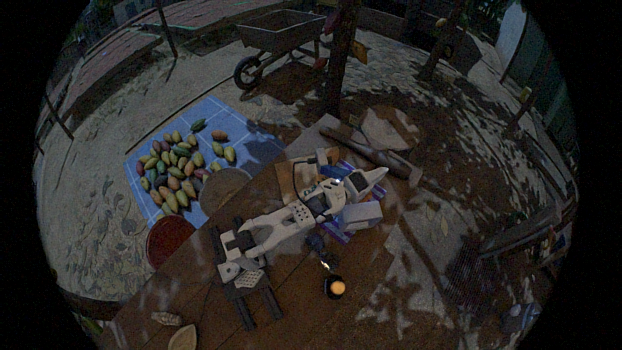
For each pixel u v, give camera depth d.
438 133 1.677
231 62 2.416
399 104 1.882
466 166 1.465
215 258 0.501
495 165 1.476
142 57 3.093
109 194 1.292
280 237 0.307
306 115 1.753
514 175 1.408
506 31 3.273
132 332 0.351
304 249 0.557
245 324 0.411
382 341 0.816
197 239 0.563
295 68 2.253
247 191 0.662
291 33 1.588
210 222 0.597
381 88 2.031
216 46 2.829
